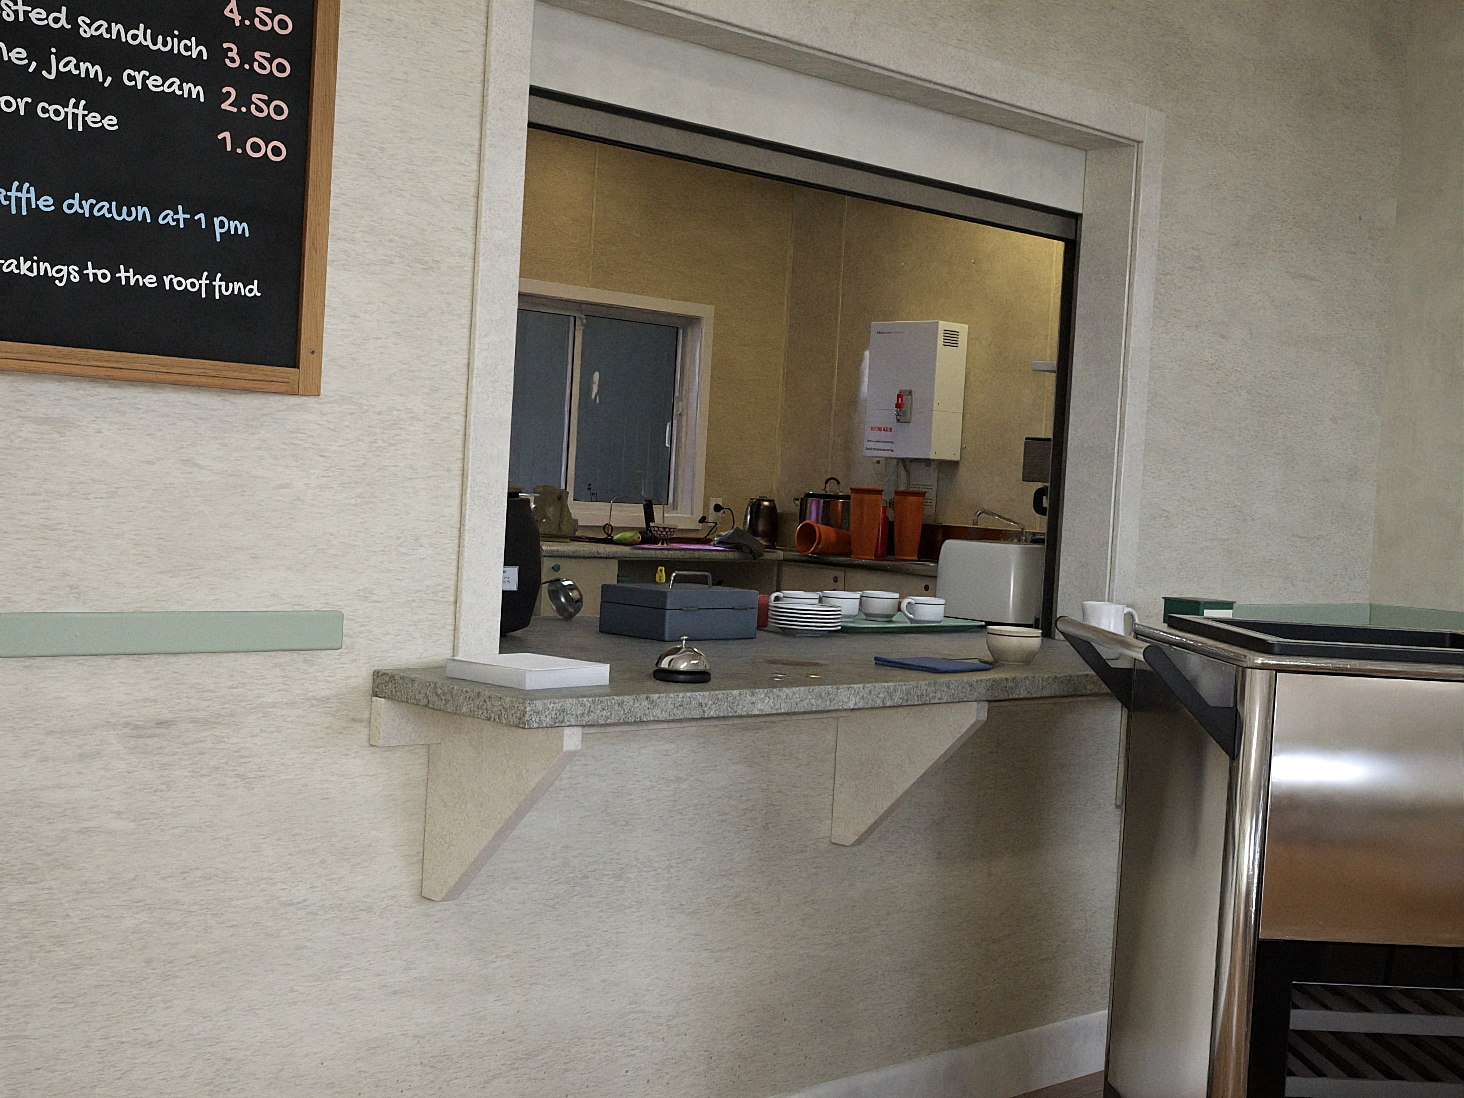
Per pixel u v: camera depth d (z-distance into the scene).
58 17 2.327
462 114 2.762
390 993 2.775
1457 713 2.625
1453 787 2.628
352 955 2.726
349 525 2.675
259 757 2.601
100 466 2.416
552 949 2.981
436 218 2.743
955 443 8.199
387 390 2.704
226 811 2.571
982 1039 3.757
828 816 3.404
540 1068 2.980
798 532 8.034
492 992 2.905
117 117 2.387
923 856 3.594
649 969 3.127
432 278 2.745
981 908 3.727
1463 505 4.553
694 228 8.568
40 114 2.319
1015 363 8.026
